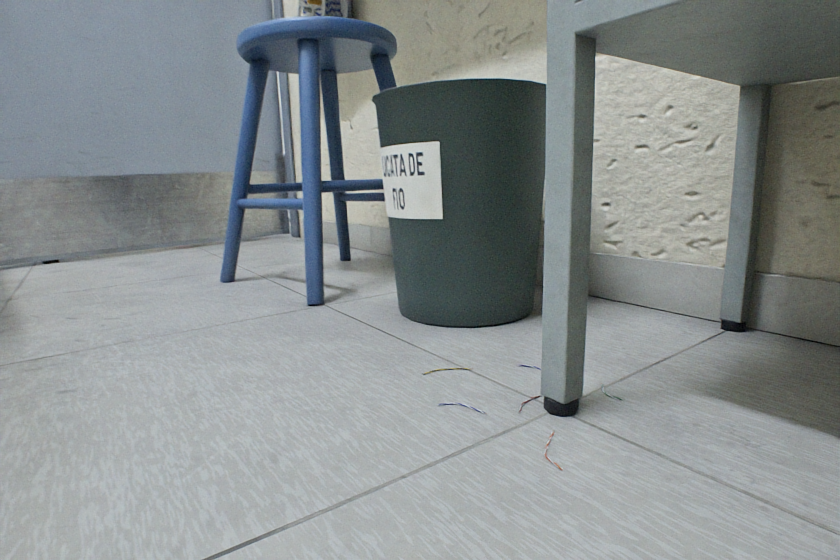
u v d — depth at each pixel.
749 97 0.507
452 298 0.606
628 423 0.364
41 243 1.302
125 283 0.992
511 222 0.588
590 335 0.569
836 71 0.431
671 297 0.643
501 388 0.435
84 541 0.254
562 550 0.241
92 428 0.381
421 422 0.379
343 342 0.576
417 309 0.638
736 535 0.243
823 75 0.450
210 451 0.345
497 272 0.598
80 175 1.341
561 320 0.362
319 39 0.768
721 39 0.329
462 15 0.899
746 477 0.290
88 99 1.325
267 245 1.540
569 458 0.322
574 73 0.321
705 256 0.606
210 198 1.585
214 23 1.512
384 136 0.615
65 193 1.322
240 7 1.555
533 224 0.616
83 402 0.430
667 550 0.236
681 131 0.606
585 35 0.319
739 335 0.547
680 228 0.627
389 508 0.279
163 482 0.308
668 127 0.619
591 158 0.344
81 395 0.445
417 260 0.615
